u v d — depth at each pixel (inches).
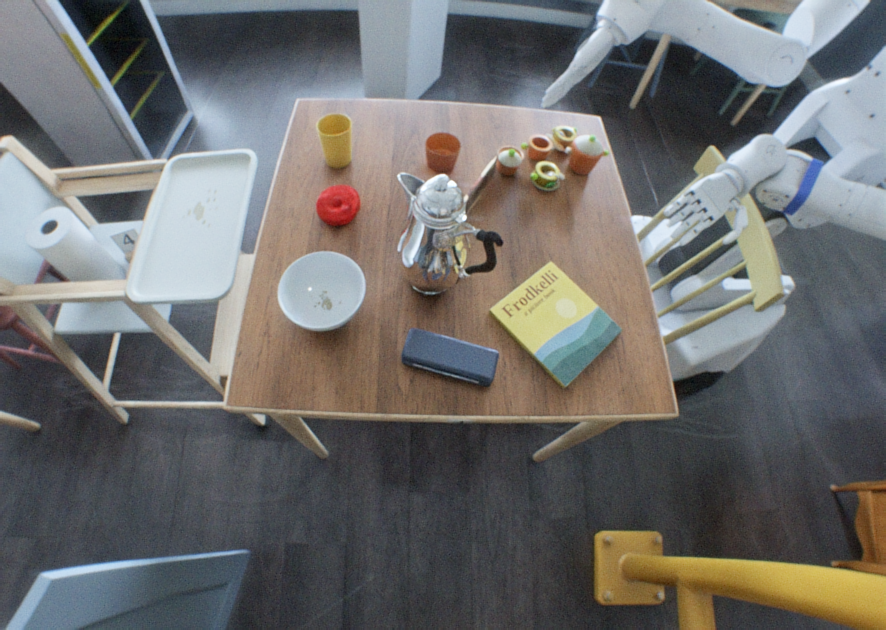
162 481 50.53
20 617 16.85
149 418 54.03
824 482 55.34
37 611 17.20
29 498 47.65
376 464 54.02
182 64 89.62
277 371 28.54
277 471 52.63
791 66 28.85
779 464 56.32
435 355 28.25
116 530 47.15
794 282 71.93
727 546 50.93
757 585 27.53
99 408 53.88
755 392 61.40
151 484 50.20
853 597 21.30
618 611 47.11
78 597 19.49
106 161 68.69
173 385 56.42
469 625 45.92
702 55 106.35
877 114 26.87
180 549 47.08
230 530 48.80
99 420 53.14
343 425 55.95
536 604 47.31
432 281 28.41
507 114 41.73
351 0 100.55
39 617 17.38
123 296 30.18
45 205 34.72
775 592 26.00
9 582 43.48
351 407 27.83
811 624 46.93
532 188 37.30
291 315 28.83
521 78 92.12
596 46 27.95
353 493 52.19
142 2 59.28
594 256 34.46
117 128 61.85
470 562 49.31
